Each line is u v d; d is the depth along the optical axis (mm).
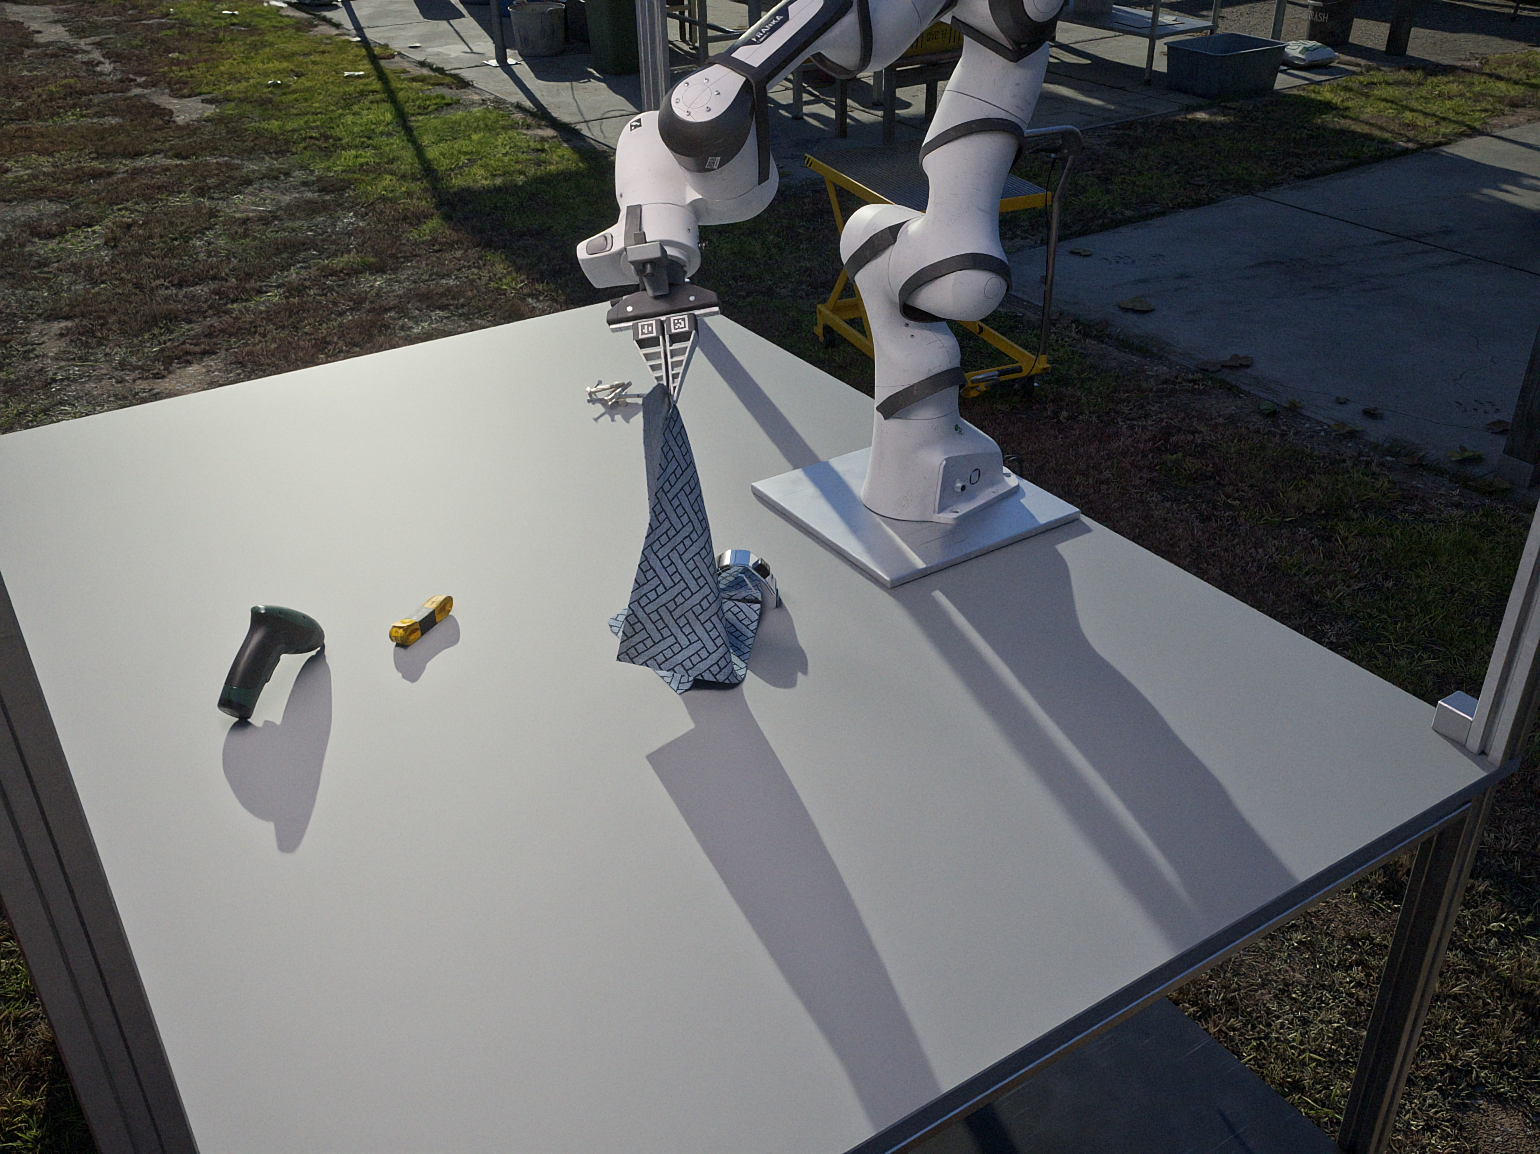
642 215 1513
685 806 1406
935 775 1443
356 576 1803
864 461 2037
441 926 1270
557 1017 1178
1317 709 1531
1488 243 5556
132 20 10268
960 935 1251
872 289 1785
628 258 1456
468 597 1755
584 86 8300
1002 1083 1172
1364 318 4893
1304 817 1381
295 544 1877
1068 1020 1169
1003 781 1433
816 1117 1090
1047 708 1539
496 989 1205
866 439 2132
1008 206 4007
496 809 1407
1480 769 1441
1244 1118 1826
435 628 1695
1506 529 3593
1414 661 3109
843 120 7138
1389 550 3497
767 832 1371
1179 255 5508
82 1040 651
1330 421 4180
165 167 6774
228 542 1884
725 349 2452
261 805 1418
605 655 1640
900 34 1549
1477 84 7888
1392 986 1637
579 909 1285
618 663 1625
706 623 1556
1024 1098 1854
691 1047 1149
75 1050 651
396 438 2157
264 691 1588
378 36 9718
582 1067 1134
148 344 4834
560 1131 1083
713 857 1342
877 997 1191
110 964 642
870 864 1331
